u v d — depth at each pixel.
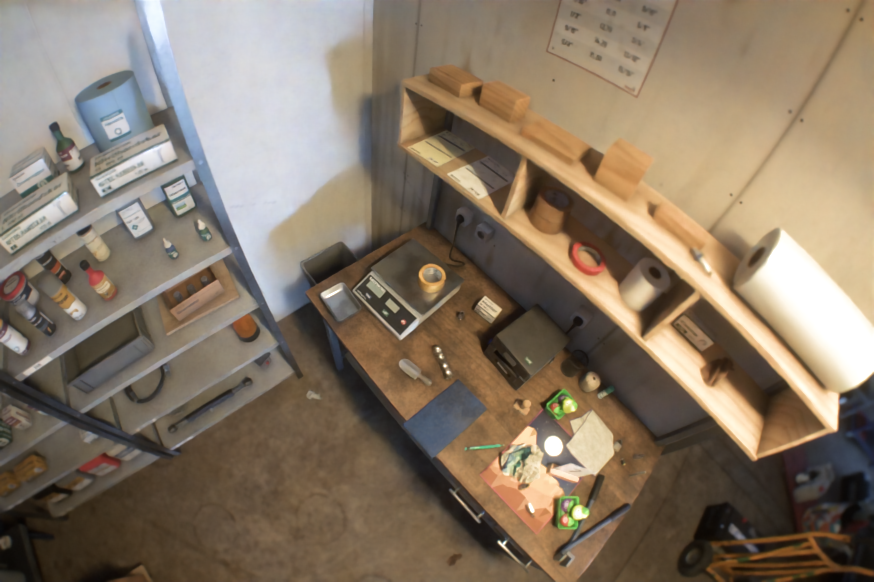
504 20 0.880
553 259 0.892
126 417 1.328
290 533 1.524
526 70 0.925
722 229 0.659
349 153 1.792
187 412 1.765
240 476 1.692
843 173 0.352
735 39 0.439
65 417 0.941
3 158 0.673
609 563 1.395
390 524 1.599
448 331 1.387
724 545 1.187
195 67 0.995
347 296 1.461
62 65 0.671
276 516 1.576
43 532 1.179
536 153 0.784
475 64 1.060
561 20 0.746
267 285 2.043
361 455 1.840
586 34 0.716
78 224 0.668
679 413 0.978
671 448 1.055
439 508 1.664
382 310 1.381
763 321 0.502
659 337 0.747
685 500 1.572
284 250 1.950
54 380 1.037
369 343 1.338
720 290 0.550
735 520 1.259
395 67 1.378
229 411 1.805
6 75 0.553
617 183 0.691
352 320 1.397
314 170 1.712
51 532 1.198
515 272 1.430
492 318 1.381
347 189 1.970
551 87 0.891
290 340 2.274
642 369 1.066
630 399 1.169
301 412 1.976
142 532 1.374
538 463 1.055
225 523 1.508
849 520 0.814
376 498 1.689
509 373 1.214
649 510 1.570
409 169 1.689
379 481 1.751
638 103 0.709
